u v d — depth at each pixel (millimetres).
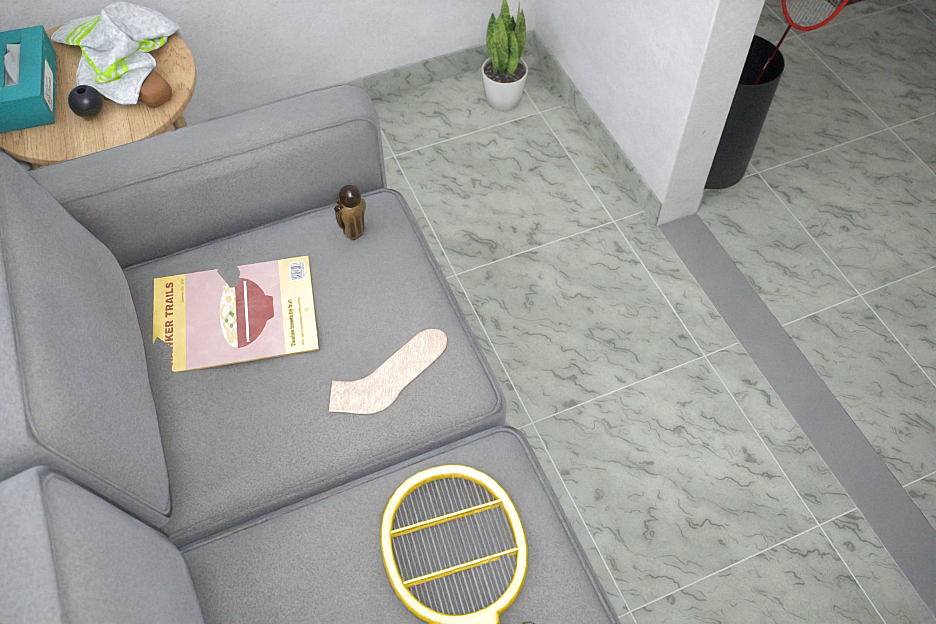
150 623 980
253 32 2184
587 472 1838
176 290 1573
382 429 1420
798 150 2386
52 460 1044
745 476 1832
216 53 2189
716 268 2150
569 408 1927
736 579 1707
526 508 1338
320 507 1349
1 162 1283
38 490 964
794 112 2473
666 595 1690
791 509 1790
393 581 1248
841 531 1762
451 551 1284
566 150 2386
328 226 1665
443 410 1446
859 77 2560
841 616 1665
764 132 2426
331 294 1569
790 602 1680
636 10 1972
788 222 2236
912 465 1846
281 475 1380
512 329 2047
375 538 1314
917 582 1702
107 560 974
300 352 1499
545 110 2478
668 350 2013
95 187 1513
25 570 910
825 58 2609
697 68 1816
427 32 2406
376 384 1462
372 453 1412
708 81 1852
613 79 2189
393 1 2281
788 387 1956
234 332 1520
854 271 2145
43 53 1757
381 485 1369
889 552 1738
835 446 1872
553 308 2081
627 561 1728
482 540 1294
